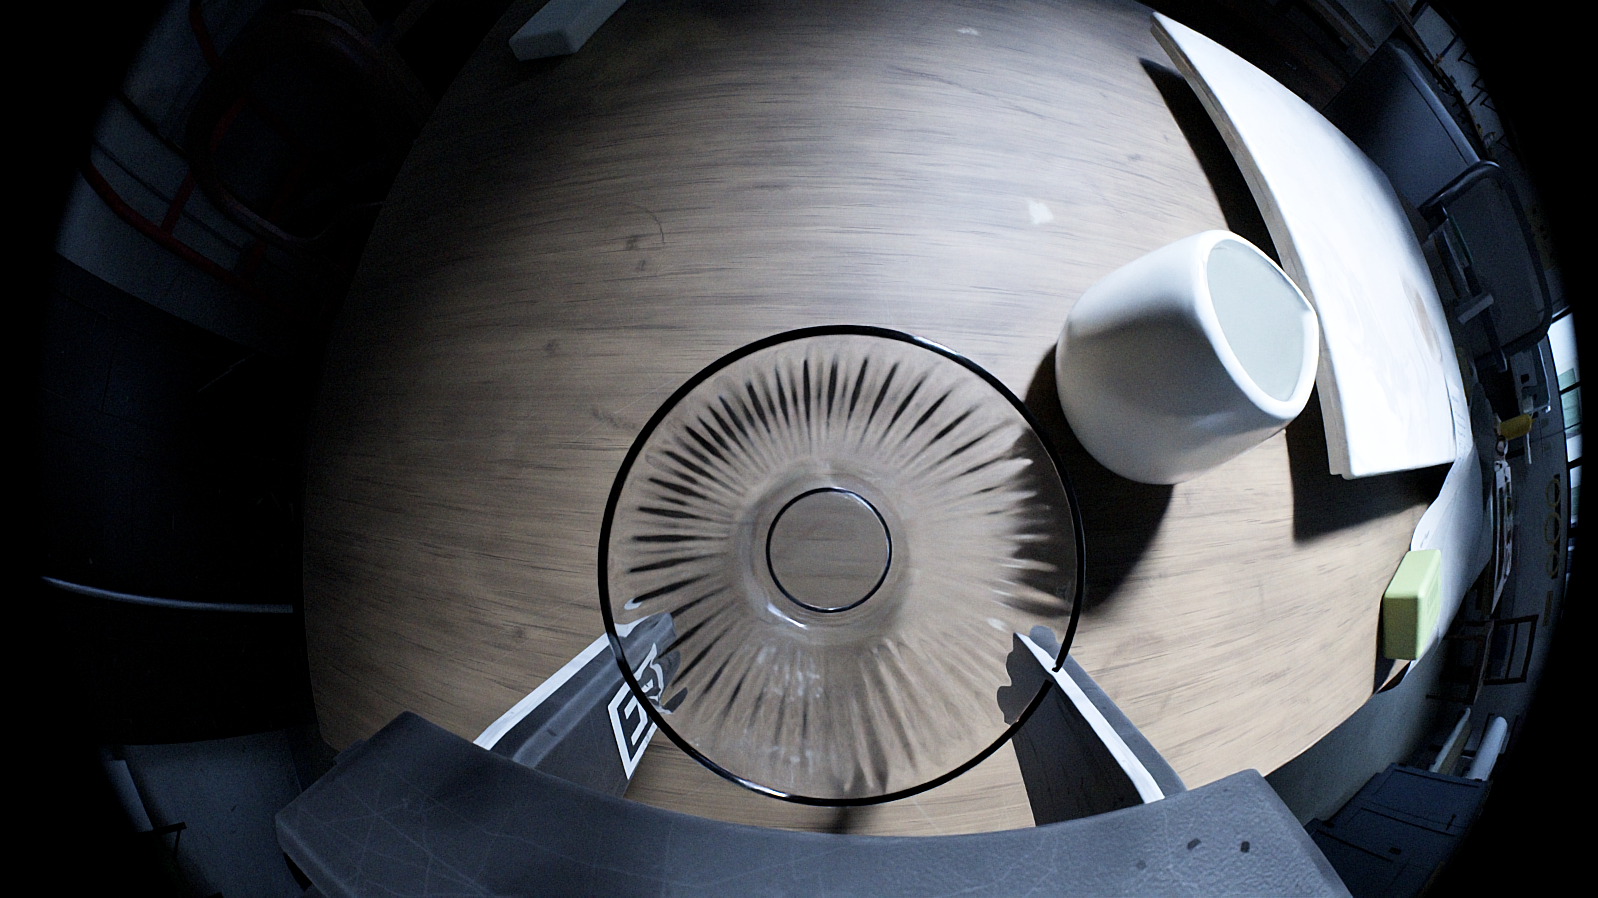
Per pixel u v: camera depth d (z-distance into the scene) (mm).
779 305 172
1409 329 130
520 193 188
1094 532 153
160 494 325
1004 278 174
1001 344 168
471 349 171
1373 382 121
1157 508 154
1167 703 137
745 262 176
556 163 191
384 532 155
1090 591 149
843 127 191
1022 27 216
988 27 214
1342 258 137
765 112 194
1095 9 232
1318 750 679
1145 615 146
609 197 185
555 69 211
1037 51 210
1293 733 125
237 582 552
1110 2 238
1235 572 147
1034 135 192
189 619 353
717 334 170
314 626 144
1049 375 165
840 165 186
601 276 176
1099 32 222
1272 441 158
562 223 182
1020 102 197
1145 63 216
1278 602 142
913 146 188
